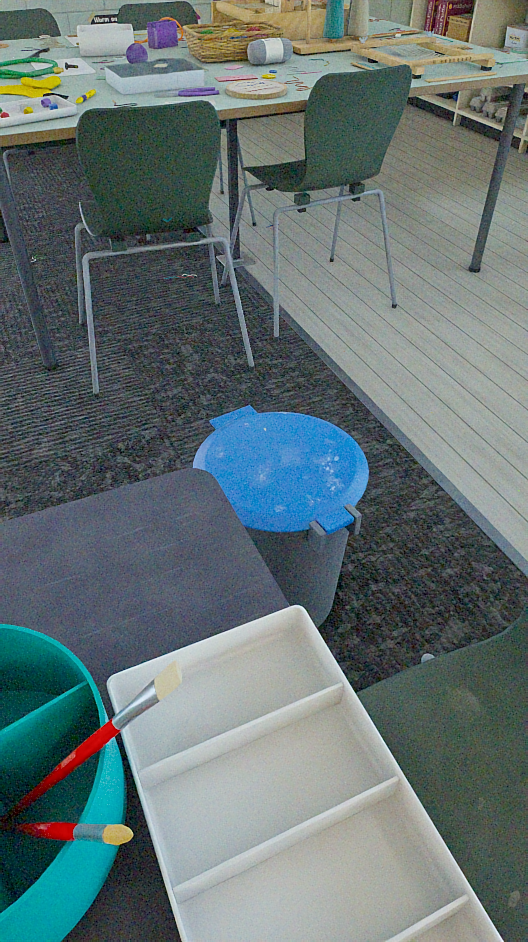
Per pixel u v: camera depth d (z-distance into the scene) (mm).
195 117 1430
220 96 1724
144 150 1454
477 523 1495
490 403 1842
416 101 4220
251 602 567
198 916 393
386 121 1792
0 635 434
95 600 569
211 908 396
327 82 1615
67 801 428
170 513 647
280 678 510
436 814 682
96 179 1483
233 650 525
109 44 2087
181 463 1651
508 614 1314
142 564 598
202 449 1122
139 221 1598
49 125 1520
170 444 1707
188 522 638
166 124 1420
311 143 1738
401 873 410
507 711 756
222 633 505
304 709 474
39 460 1659
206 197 1604
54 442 1712
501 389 1892
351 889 404
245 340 1911
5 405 1832
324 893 402
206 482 680
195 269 2470
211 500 660
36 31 2413
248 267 2484
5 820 412
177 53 2146
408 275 2435
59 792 432
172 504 656
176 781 452
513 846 659
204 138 1478
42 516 643
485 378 1934
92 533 627
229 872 399
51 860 402
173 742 472
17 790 423
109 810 379
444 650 1252
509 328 2149
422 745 734
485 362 1998
